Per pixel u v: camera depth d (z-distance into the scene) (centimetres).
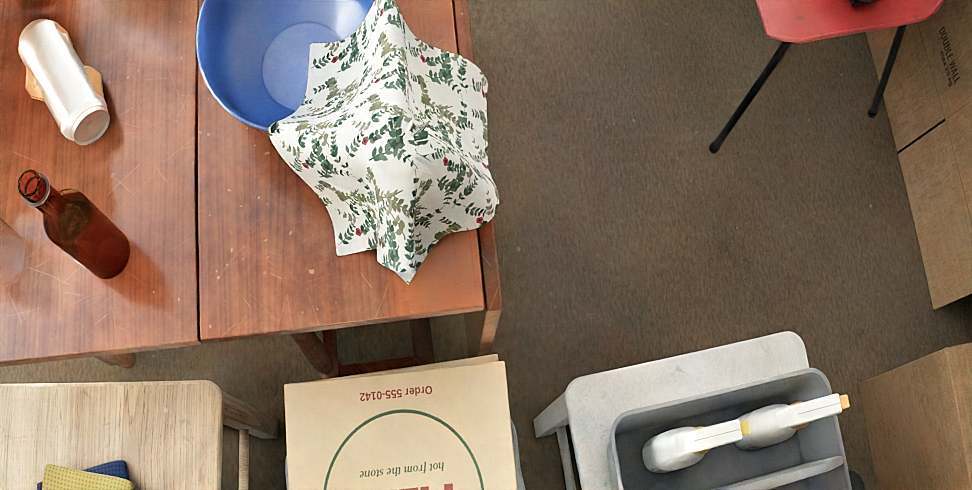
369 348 171.1
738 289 179.5
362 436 113.5
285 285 98.1
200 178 101.0
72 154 100.8
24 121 101.7
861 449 171.5
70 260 97.2
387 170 84.6
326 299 98.0
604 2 196.6
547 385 171.4
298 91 104.3
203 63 95.3
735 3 199.2
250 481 162.4
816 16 144.7
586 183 183.8
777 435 113.5
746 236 182.9
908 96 186.1
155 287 97.0
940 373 143.2
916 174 185.0
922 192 183.3
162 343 95.3
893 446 161.6
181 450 119.4
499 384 116.6
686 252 181.0
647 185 184.6
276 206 100.6
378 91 91.7
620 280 178.4
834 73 196.0
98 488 113.8
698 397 114.5
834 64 196.7
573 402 125.1
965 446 136.4
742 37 196.7
